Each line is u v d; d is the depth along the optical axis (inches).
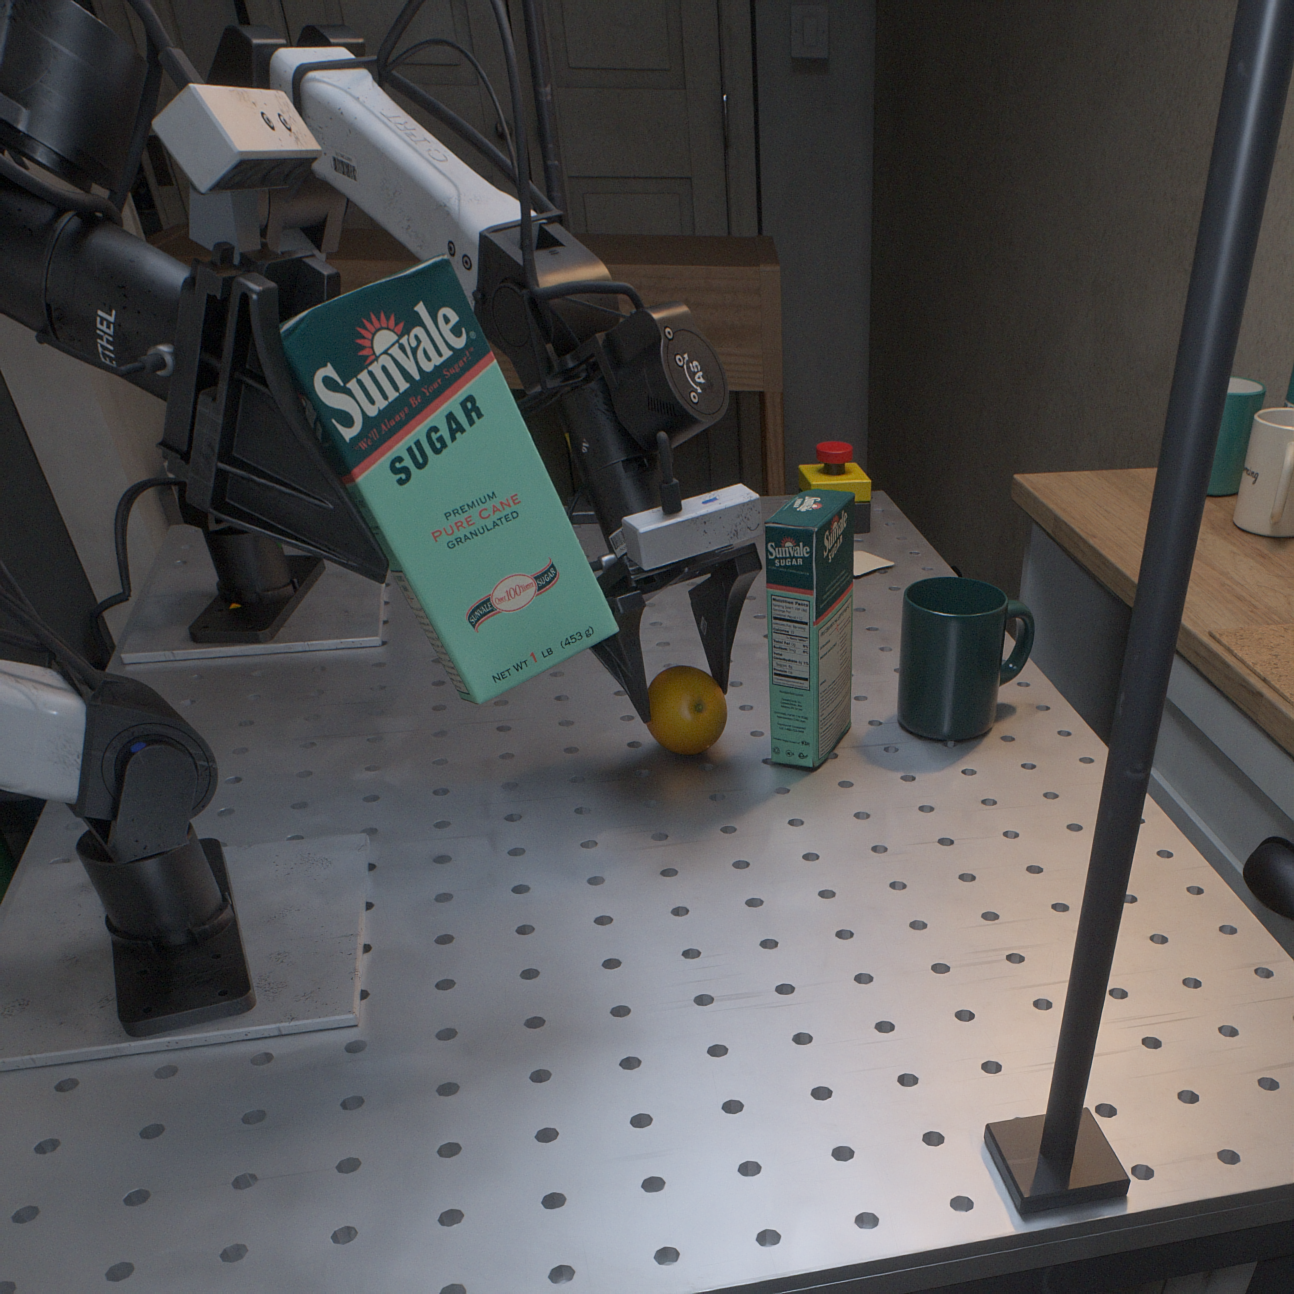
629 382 29.98
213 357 21.03
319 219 33.75
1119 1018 28.52
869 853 33.59
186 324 20.40
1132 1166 24.94
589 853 33.16
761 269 88.96
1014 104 84.19
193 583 45.64
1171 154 66.69
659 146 107.19
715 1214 23.63
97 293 20.45
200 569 46.70
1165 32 65.36
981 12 86.88
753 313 90.80
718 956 29.86
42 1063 26.08
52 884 30.68
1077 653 58.15
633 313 29.19
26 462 75.73
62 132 19.72
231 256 20.50
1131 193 71.34
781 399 94.92
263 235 32.89
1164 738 44.11
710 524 30.38
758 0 105.12
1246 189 13.41
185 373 20.86
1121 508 49.42
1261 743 37.55
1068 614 56.67
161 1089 25.76
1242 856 40.27
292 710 38.93
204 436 21.07
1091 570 46.65
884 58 107.39
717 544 30.83
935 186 100.72
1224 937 31.11
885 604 47.07
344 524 22.66
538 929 30.47
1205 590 42.90
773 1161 24.74
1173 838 34.68
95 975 28.01
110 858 26.65
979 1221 23.70
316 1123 25.15
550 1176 24.25
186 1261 22.39
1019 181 85.40
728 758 37.43
